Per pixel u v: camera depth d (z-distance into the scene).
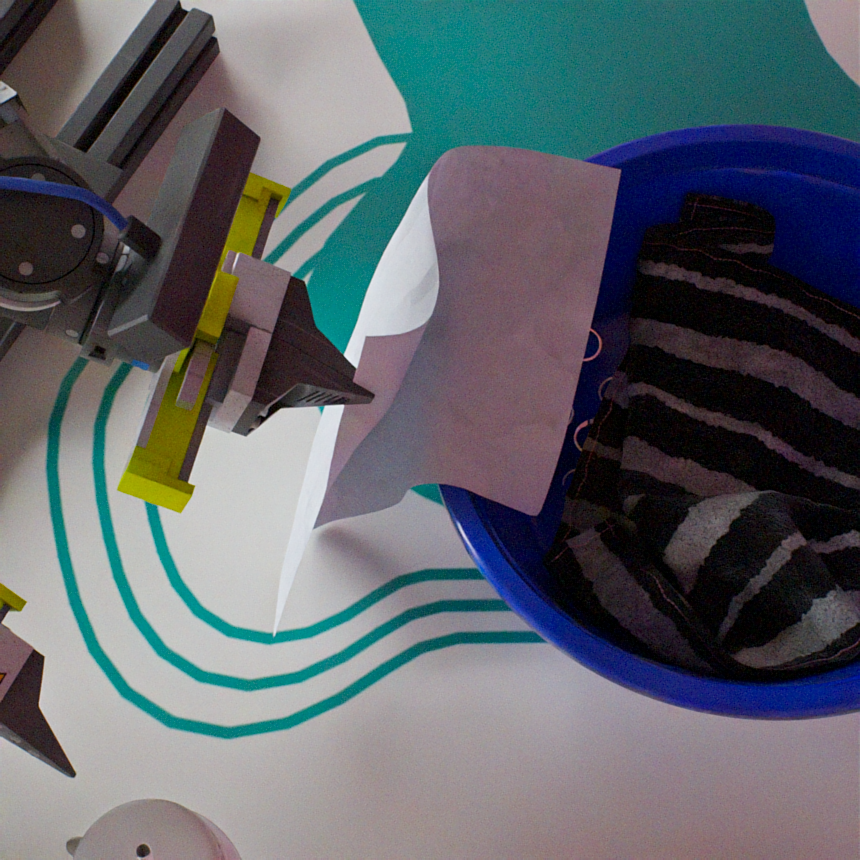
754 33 1.276
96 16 1.295
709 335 1.150
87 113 1.212
